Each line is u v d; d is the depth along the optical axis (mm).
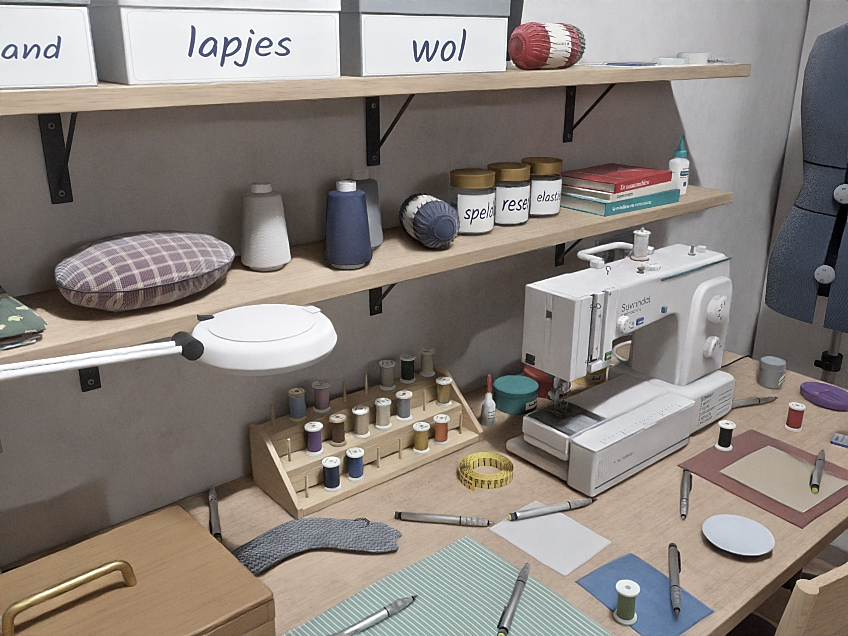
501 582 971
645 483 1192
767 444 1306
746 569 1001
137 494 1098
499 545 1045
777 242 1786
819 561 2201
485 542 1051
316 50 891
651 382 1341
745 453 1278
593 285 1141
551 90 1423
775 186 2082
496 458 1230
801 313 1722
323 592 955
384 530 1047
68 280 834
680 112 1706
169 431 1104
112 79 808
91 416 1024
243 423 1182
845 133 1576
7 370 674
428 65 1003
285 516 1105
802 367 2138
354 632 875
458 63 1034
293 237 1151
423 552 1030
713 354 1322
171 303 900
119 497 1081
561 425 1188
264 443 1125
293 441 1164
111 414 1041
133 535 814
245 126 1055
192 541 805
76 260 845
